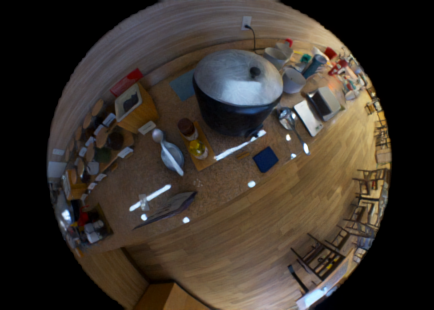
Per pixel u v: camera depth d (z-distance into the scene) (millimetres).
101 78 272
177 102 539
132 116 395
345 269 516
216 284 1243
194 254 1308
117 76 340
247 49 580
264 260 1291
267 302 1148
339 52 588
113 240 463
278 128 526
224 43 479
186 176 505
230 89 258
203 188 501
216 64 258
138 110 390
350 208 1332
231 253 1312
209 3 177
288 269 1253
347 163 1423
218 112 312
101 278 462
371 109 1314
